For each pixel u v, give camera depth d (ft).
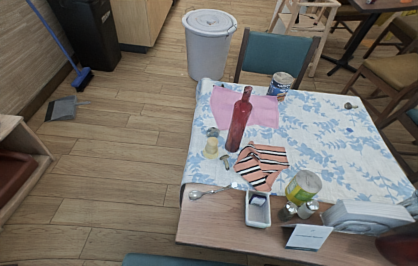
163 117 6.409
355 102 3.554
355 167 2.763
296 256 2.079
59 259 4.055
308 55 4.400
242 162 2.641
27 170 4.630
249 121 3.135
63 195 4.763
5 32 5.330
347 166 2.764
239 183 2.504
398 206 2.035
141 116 6.375
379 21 10.841
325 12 8.919
